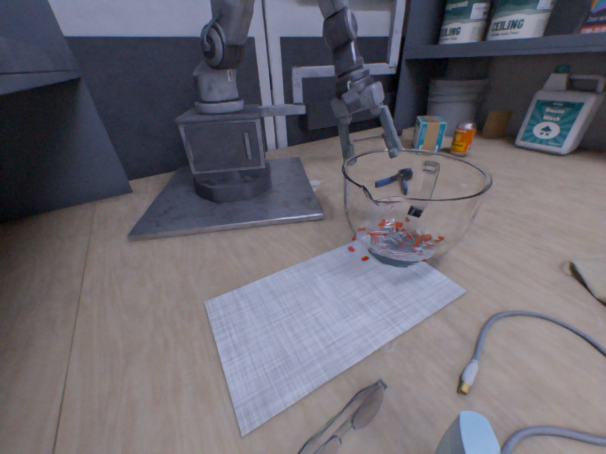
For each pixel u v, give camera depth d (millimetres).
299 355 340
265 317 393
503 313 378
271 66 1021
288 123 1160
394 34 630
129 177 922
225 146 652
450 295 415
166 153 951
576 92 850
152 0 760
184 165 1003
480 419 197
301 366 328
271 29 961
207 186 679
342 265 485
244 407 292
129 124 855
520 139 1007
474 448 183
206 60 575
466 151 951
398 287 433
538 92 925
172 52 833
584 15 746
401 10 606
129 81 808
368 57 1230
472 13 988
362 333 364
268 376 319
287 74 1060
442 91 1133
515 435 258
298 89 689
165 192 765
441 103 1156
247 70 974
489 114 1130
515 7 856
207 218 626
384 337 357
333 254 513
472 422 196
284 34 993
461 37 1033
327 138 1311
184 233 593
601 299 393
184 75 876
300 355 340
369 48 1212
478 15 989
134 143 886
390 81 1367
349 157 534
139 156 910
